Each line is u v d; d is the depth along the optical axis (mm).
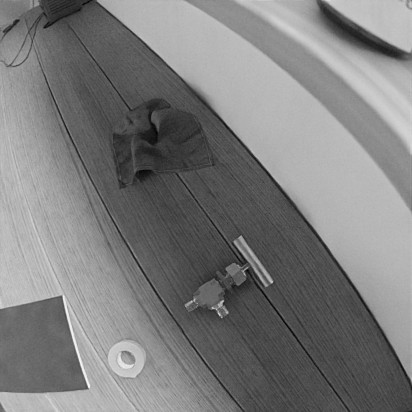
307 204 409
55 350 330
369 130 77
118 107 513
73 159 465
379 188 249
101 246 407
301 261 405
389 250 276
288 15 88
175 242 413
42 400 299
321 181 344
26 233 409
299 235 421
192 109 513
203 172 460
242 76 363
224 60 375
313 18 89
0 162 462
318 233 423
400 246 254
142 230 419
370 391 312
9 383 294
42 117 506
